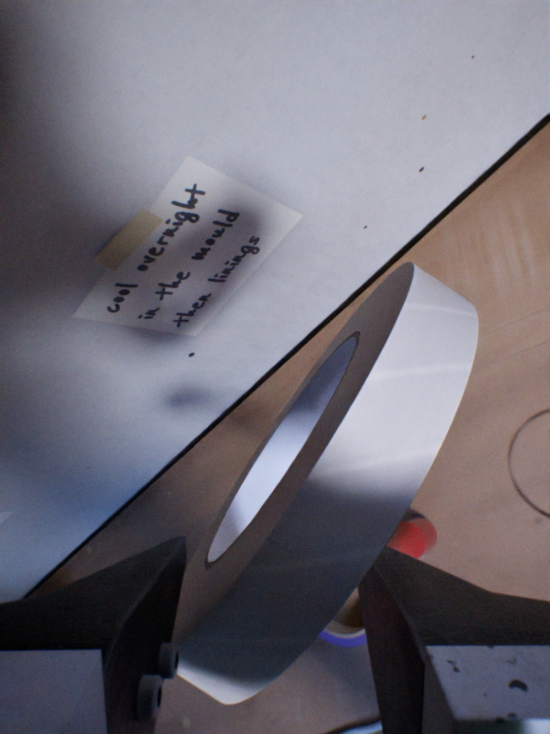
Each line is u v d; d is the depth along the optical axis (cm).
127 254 32.4
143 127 26.3
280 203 35.5
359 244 44.2
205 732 54.0
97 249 31.1
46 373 38.0
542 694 6.0
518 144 43.7
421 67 31.9
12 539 58.1
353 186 37.7
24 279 30.3
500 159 44.2
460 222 44.2
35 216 27.4
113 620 7.7
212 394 53.3
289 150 32.1
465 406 42.6
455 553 42.0
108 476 57.0
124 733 7.7
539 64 36.9
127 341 39.5
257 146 30.7
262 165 32.0
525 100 39.4
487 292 42.5
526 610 8.0
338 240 42.2
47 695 6.0
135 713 8.3
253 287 41.8
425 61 31.7
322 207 37.9
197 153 29.0
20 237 27.9
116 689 7.3
